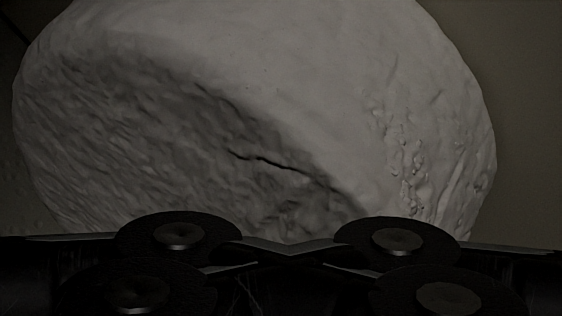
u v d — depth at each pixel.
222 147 0.156
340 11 0.155
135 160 0.173
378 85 0.151
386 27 0.159
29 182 0.250
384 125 0.148
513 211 0.198
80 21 0.157
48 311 0.092
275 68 0.143
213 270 0.092
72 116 0.174
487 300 0.087
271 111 0.142
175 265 0.092
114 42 0.150
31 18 0.242
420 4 0.170
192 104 0.152
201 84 0.145
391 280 0.091
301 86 0.143
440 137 0.158
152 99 0.156
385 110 0.150
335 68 0.148
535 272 0.096
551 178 0.185
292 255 0.096
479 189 0.177
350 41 0.152
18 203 0.246
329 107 0.144
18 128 0.190
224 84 0.143
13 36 0.258
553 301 0.094
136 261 0.092
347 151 0.145
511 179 0.191
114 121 0.167
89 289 0.086
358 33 0.154
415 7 0.166
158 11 0.148
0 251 0.095
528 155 0.183
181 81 0.148
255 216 0.165
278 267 0.092
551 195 0.188
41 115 0.180
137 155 0.171
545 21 0.158
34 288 0.093
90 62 0.157
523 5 0.158
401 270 0.093
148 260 0.093
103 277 0.089
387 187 0.147
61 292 0.085
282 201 0.155
